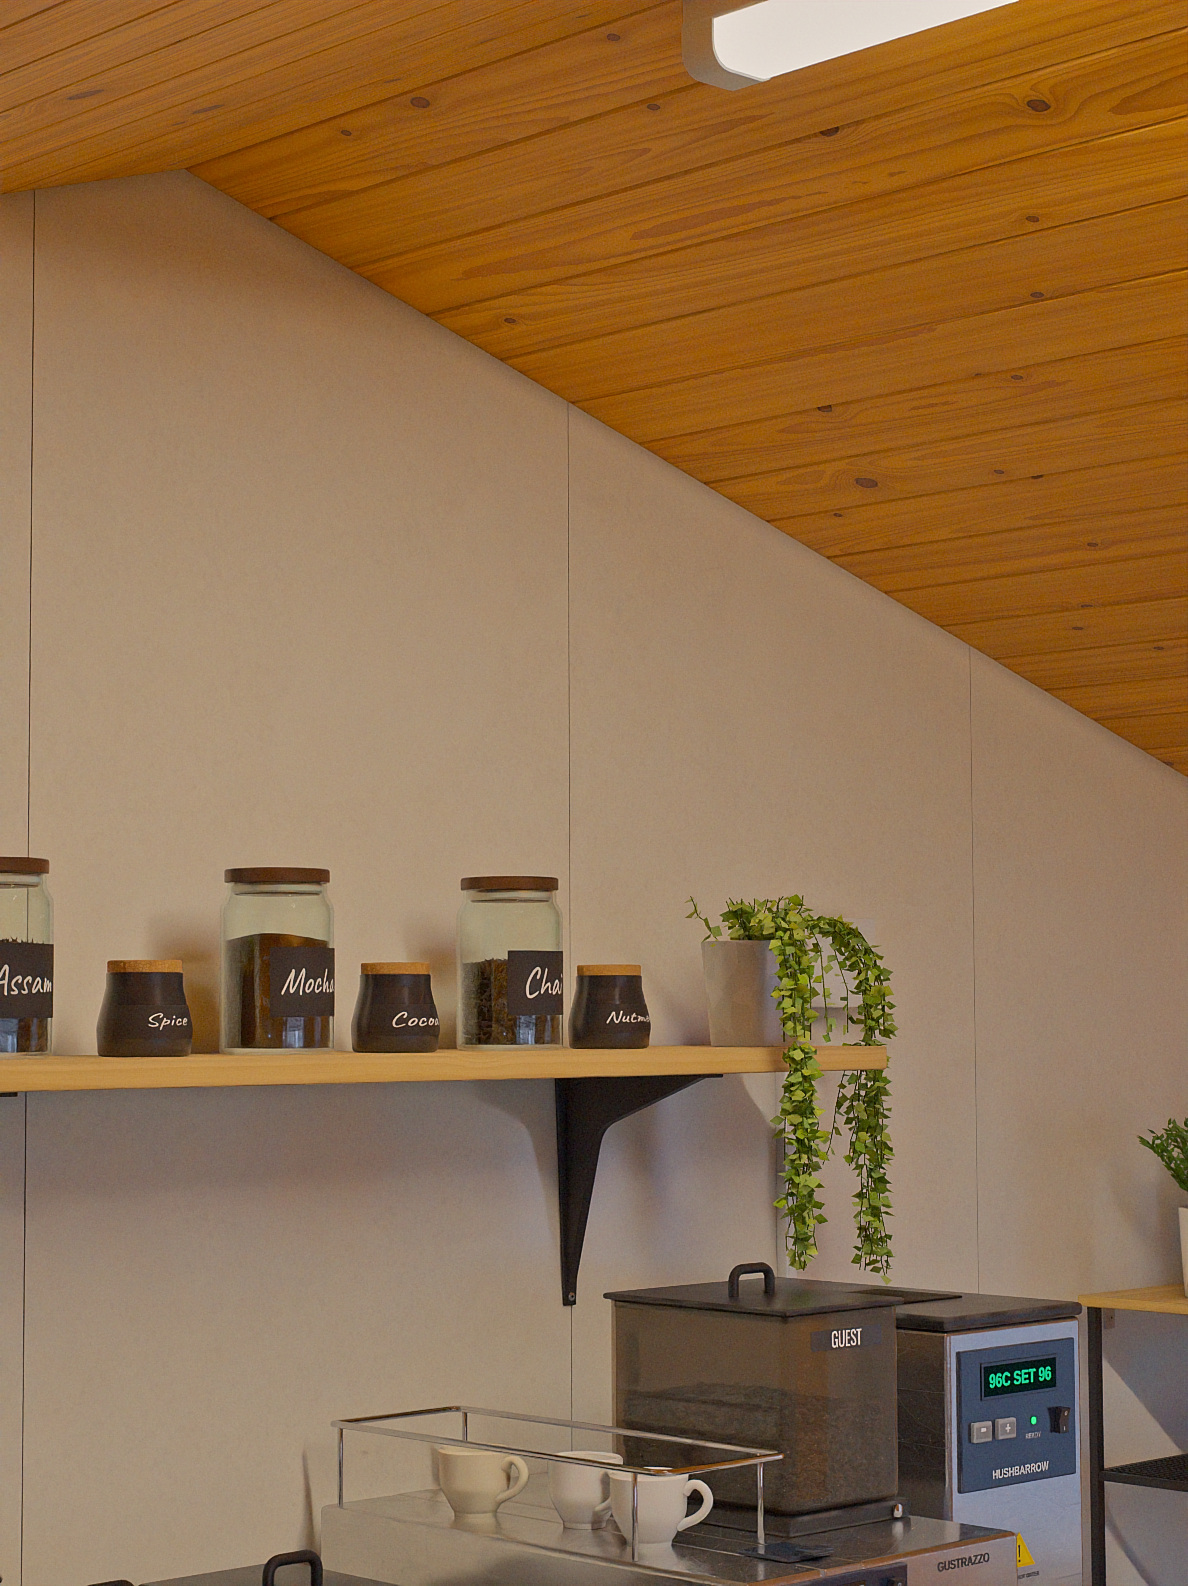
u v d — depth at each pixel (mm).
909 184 2323
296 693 2617
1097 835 3406
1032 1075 3300
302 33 1880
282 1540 2556
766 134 2296
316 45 1953
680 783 2943
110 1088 2199
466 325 2748
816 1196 3046
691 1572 2230
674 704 2943
